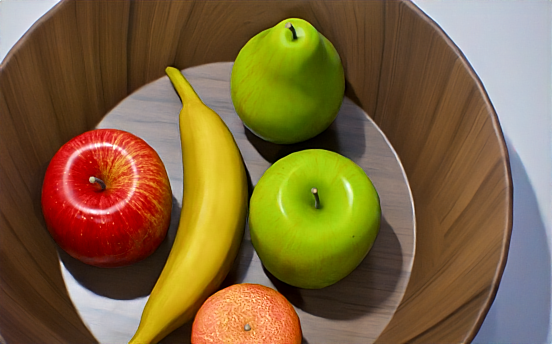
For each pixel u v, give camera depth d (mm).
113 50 834
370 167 838
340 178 771
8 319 748
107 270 814
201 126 811
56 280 806
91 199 765
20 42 794
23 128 805
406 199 831
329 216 766
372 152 842
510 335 812
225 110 851
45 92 814
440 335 753
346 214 763
